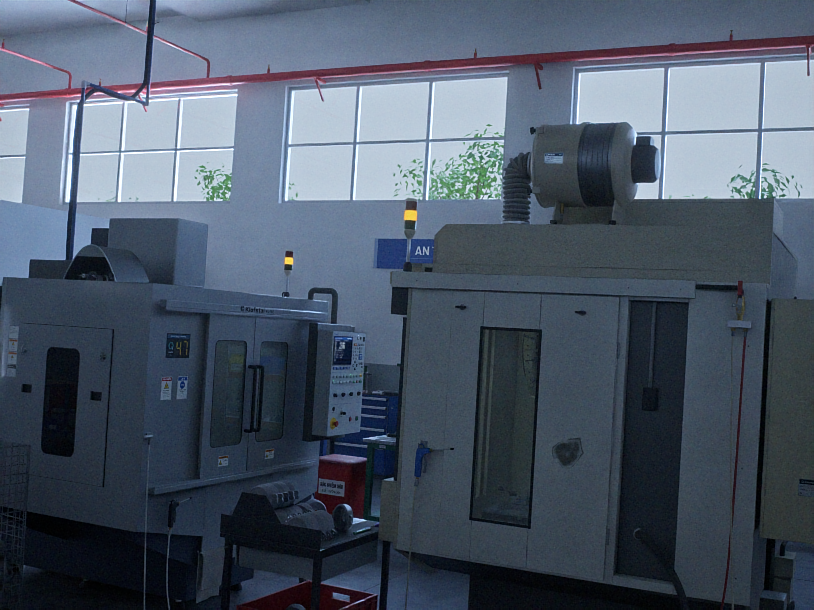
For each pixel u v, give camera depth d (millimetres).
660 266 4312
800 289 10348
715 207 4620
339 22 12984
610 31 11385
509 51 11919
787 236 10432
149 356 5368
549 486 4321
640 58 11217
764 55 10624
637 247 4360
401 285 4671
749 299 4019
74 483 5542
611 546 4212
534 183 4627
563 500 4291
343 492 8519
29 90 15400
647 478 4210
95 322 5534
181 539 5725
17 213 10866
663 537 4168
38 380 5687
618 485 4216
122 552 6118
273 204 13287
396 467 4688
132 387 5394
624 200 4555
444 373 4591
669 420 4183
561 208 4668
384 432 11685
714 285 4039
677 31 11048
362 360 6955
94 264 6125
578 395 4286
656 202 4744
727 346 4047
